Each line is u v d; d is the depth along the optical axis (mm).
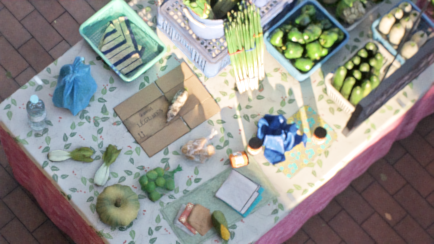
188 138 5662
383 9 5886
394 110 5715
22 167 6090
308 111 5708
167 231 5515
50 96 5725
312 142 5658
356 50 5651
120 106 5703
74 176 5597
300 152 5641
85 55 5795
